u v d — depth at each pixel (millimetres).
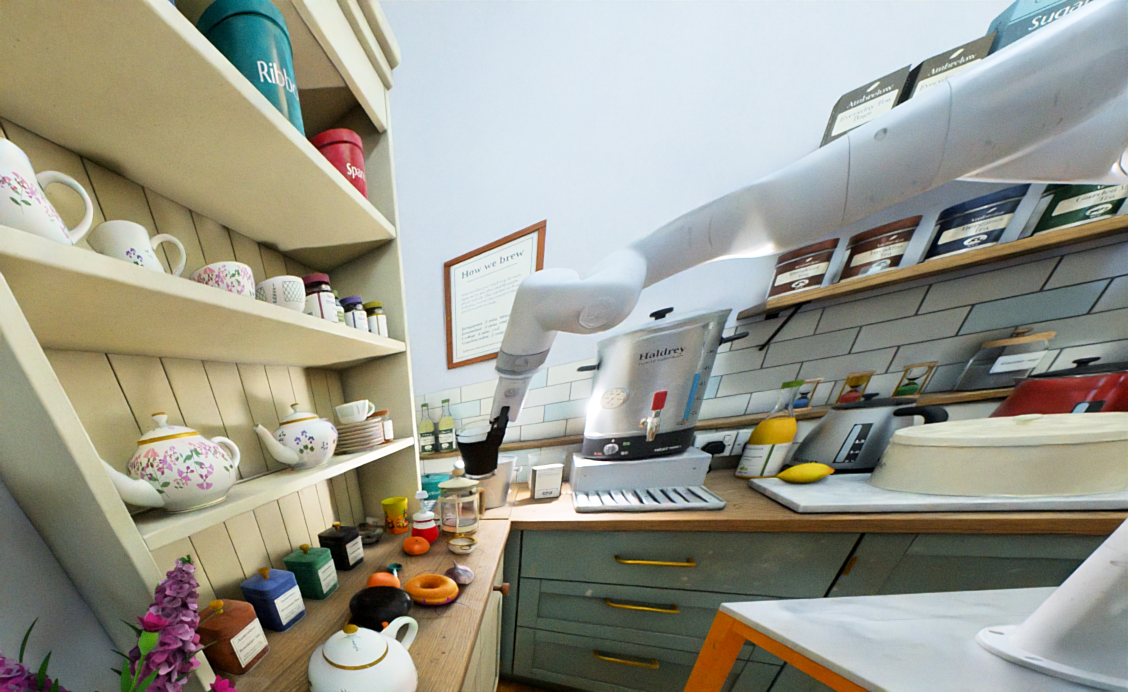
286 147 489
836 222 316
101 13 309
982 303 798
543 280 451
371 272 856
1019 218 736
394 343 837
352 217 685
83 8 303
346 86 673
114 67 352
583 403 1256
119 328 409
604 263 448
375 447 898
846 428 824
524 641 1222
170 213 550
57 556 455
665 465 953
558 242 1092
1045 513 574
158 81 373
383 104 689
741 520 754
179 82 378
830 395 972
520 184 1071
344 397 1060
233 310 420
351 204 644
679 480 954
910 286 835
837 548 715
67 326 377
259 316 457
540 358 533
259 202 591
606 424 1003
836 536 707
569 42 903
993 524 592
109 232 365
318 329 568
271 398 783
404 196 1224
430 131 1112
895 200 297
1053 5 592
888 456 711
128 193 495
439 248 1248
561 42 909
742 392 1050
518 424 1394
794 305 847
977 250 691
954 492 637
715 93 837
